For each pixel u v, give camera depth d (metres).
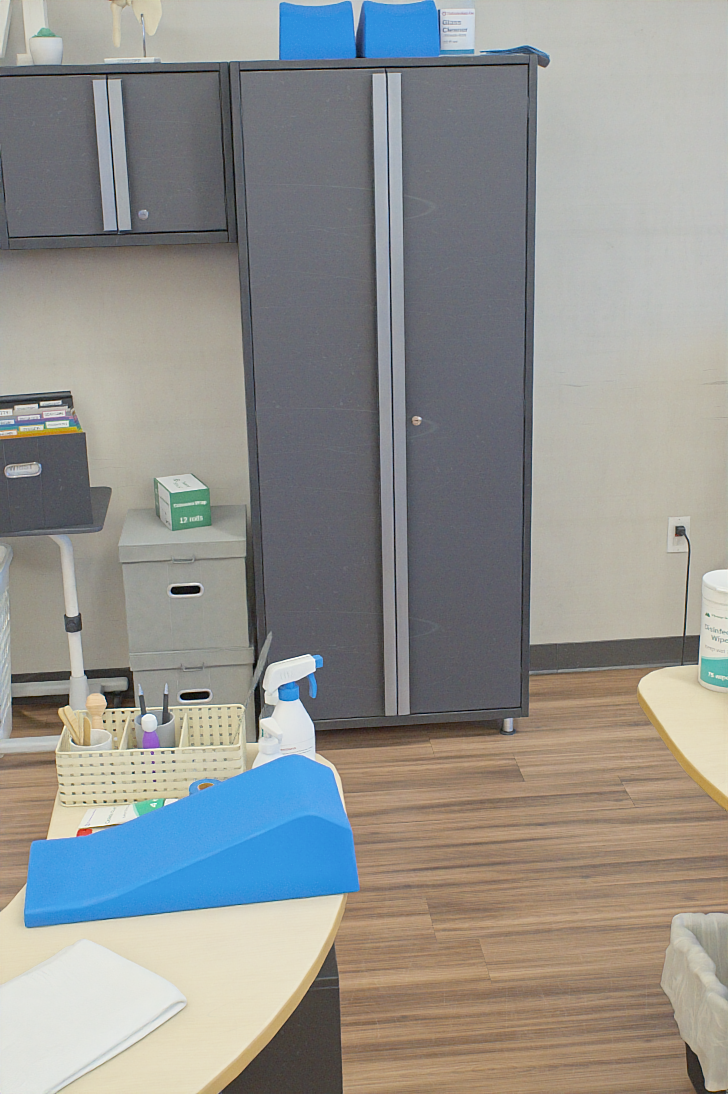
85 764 2.279
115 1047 1.719
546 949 3.184
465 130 3.630
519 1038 2.895
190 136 3.715
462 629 4.046
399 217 3.654
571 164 4.145
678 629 4.628
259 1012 1.789
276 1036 2.077
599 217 4.200
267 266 3.687
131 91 3.668
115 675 4.488
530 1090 2.748
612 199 4.187
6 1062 1.676
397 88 3.557
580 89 4.084
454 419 3.858
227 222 3.810
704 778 2.355
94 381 4.205
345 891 2.038
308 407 3.810
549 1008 2.985
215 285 4.153
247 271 3.686
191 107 3.693
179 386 4.233
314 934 1.947
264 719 2.228
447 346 3.795
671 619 4.615
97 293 4.128
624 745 4.125
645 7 4.032
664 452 4.440
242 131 3.599
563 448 4.405
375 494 3.901
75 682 4.109
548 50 4.043
